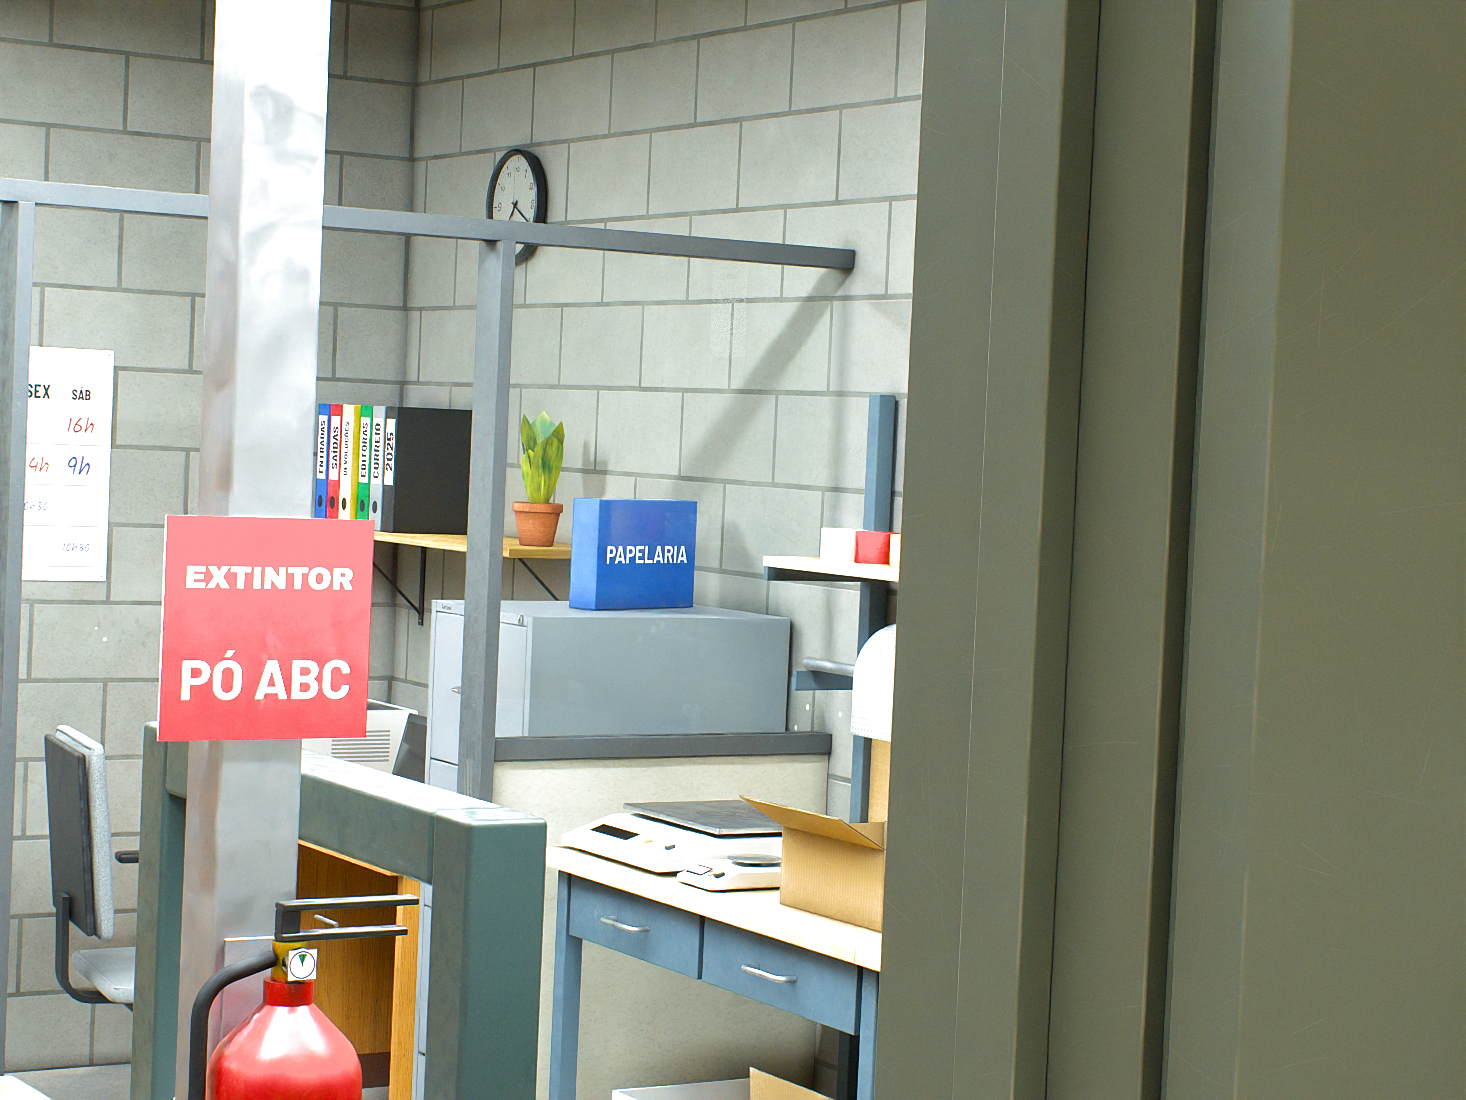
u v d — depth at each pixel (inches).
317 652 106.37
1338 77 28.28
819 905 198.63
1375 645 28.76
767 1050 243.64
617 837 220.19
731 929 203.71
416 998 253.89
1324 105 28.24
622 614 244.50
